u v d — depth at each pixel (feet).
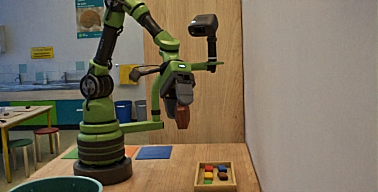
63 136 18.310
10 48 20.933
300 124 1.675
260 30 3.023
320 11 1.290
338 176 1.145
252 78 3.831
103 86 3.559
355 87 0.985
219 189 3.197
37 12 20.591
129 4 3.292
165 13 5.011
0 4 20.684
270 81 2.570
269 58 2.580
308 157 1.536
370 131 0.891
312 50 1.424
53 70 20.881
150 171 3.856
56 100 19.410
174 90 3.083
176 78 2.914
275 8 2.244
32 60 20.922
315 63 1.387
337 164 1.154
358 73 0.960
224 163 3.818
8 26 20.796
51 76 20.929
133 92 20.735
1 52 20.997
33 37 20.768
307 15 1.477
